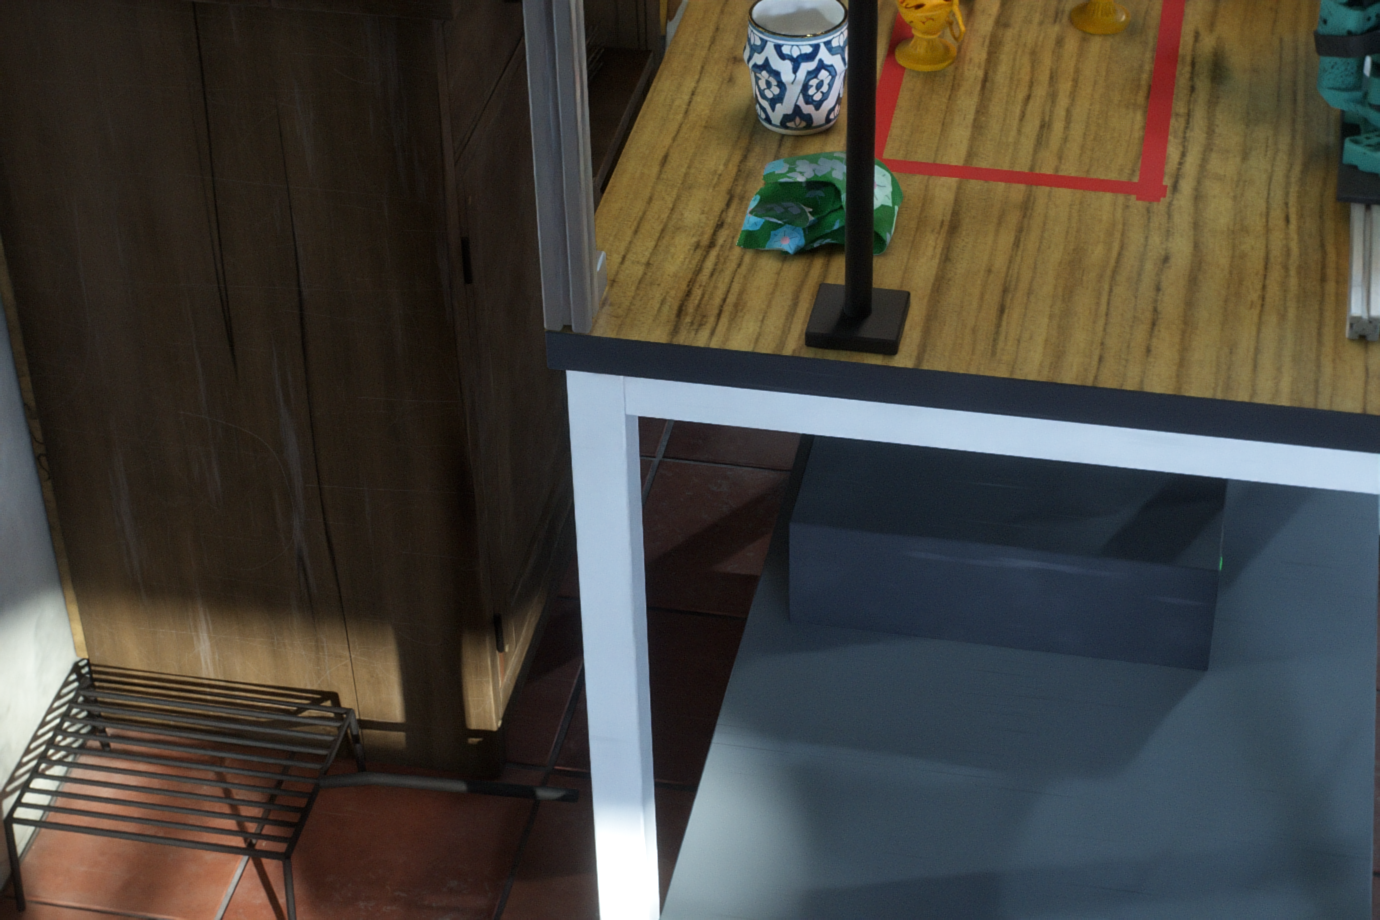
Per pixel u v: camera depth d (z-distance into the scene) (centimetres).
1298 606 245.5
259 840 258.0
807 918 217.1
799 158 186.2
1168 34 208.8
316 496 246.8
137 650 263.2
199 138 225.8
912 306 180.7
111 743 269.0
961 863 221.5
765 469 301.7
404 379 236.7
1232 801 226.3
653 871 213.0
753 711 236.3
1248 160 194.2
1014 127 198.5
